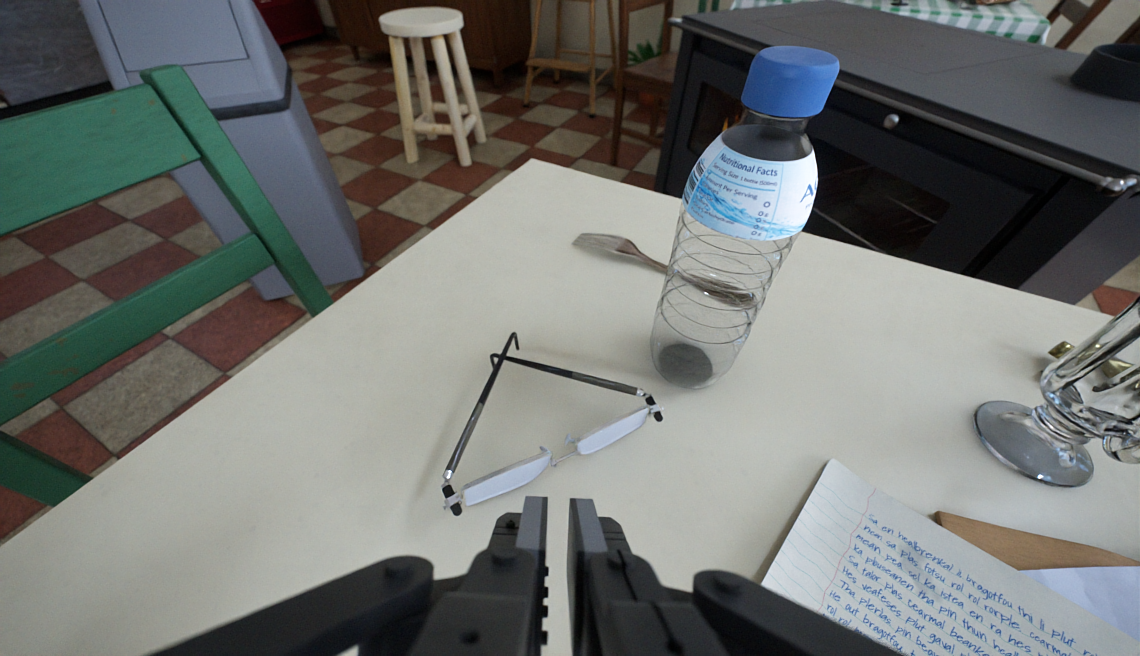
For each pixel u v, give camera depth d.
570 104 2.739
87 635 0.206
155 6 0.974
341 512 0.246
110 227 1.783
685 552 0.230
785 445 0.273
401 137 2.398
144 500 0.252
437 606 0.054
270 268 1.365
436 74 3.192
